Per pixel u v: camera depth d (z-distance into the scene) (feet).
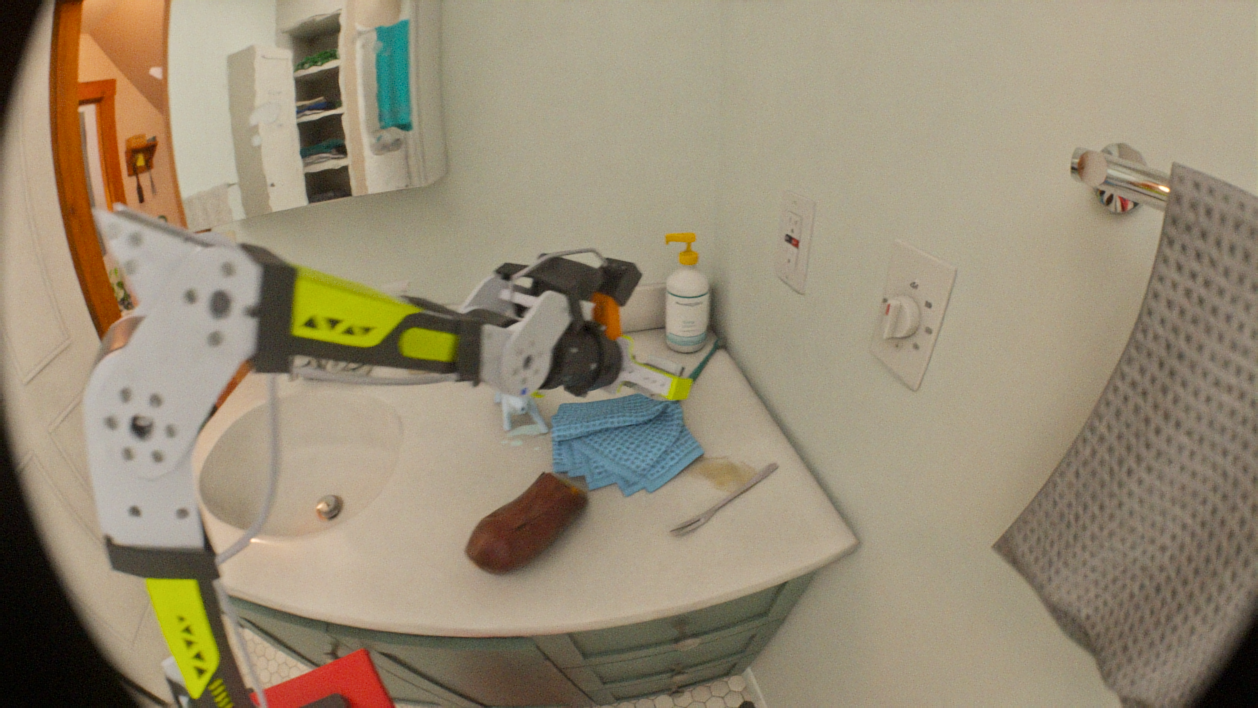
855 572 1.173
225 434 1.211
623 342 1.352
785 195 1.576
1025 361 0.627
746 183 1.950
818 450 1.476
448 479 1.346
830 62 1.176
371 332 0.521
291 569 0.755
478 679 1.301
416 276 2.064
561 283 1.027
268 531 1.129
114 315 1.377
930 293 0.893
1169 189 0.217
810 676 1.370
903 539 0.957
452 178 1.930
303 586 0.719
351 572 0.851
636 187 2.222
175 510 0.186
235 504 1.075
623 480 1.420
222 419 1.265
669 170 2.232
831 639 1.255
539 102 1.909
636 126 2.090
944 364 0.867
